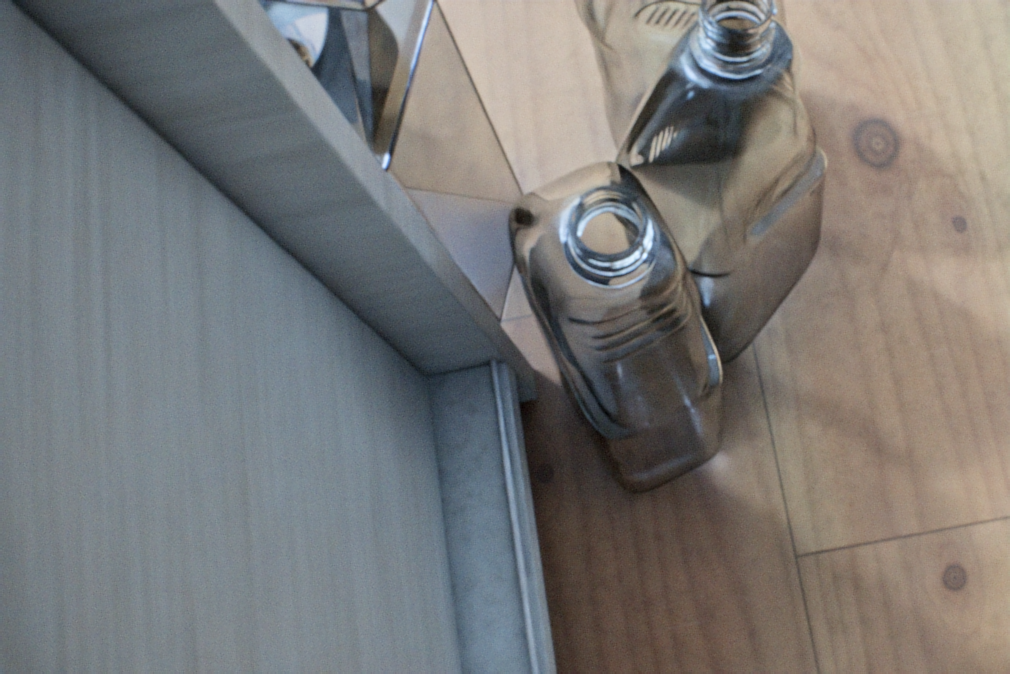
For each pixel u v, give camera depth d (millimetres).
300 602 360
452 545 550
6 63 252
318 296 432
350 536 417
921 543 609
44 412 243
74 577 242
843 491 620
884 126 676
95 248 276
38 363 244
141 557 271
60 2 267
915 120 675
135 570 267
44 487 238
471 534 551
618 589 615
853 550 611
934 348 637
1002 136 668
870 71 686
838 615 602
